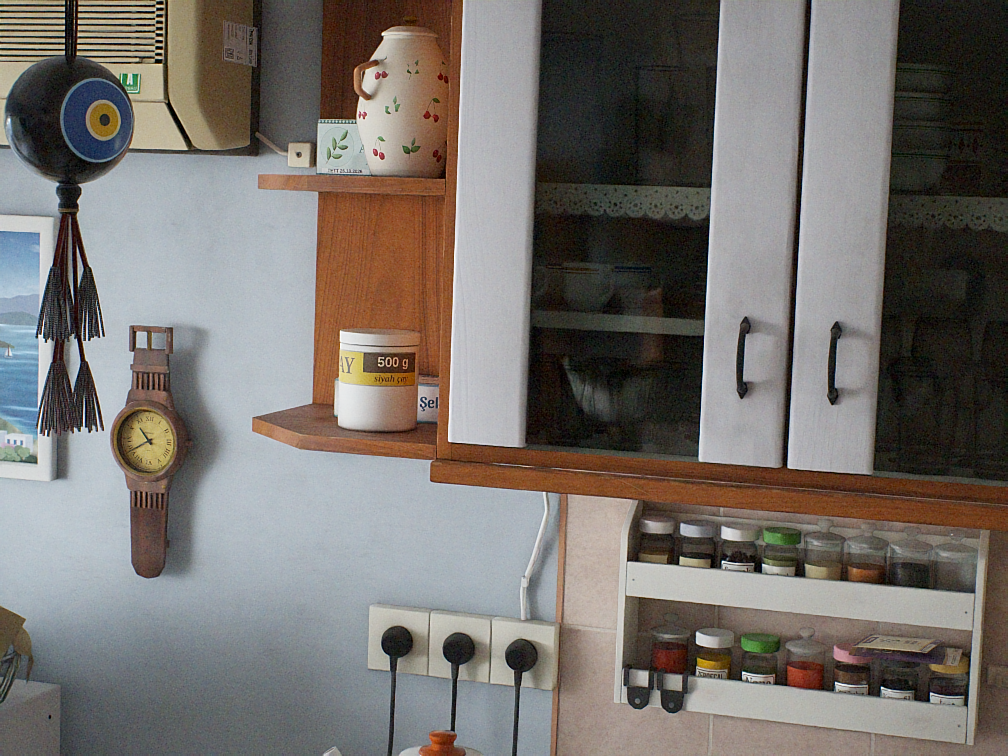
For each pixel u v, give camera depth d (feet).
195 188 7.999
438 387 7.284
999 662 7.129
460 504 7.747
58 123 3.949
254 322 7.966
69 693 8.396
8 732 7.745
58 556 8.355
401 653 7.729
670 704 7.259
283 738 8.087
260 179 7.182
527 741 7.743
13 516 8.409
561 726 7.692
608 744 7.636
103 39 7.411
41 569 8.388
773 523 7.330
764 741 7.436
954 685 7.042
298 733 8.063
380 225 7.712
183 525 8.150
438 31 7.565
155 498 8.071
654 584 7.256
